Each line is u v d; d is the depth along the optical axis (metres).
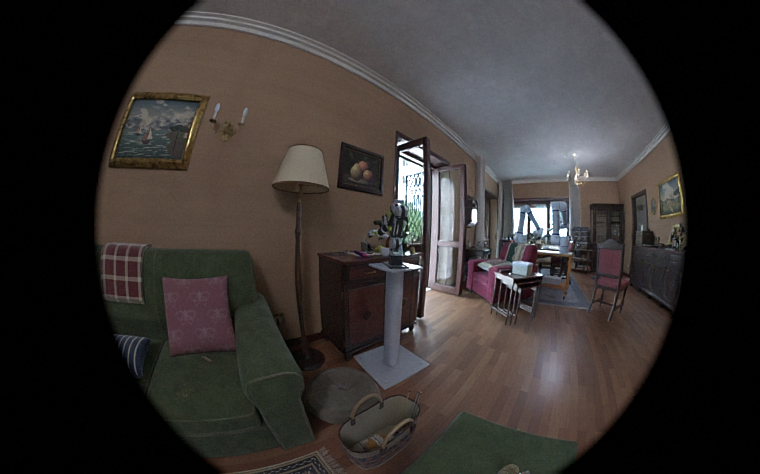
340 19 0.958
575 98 1.298
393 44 1.315
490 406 0.696
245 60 0.852
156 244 0.575
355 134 1.751
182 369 0.298
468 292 3.007
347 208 1.728
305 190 1.368
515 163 4.115
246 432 0.273
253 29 0.759
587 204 3.720
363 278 1.321
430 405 0.794
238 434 0.246
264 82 1.036
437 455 0.272
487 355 1.247
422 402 0.825
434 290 3.179
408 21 1.008
